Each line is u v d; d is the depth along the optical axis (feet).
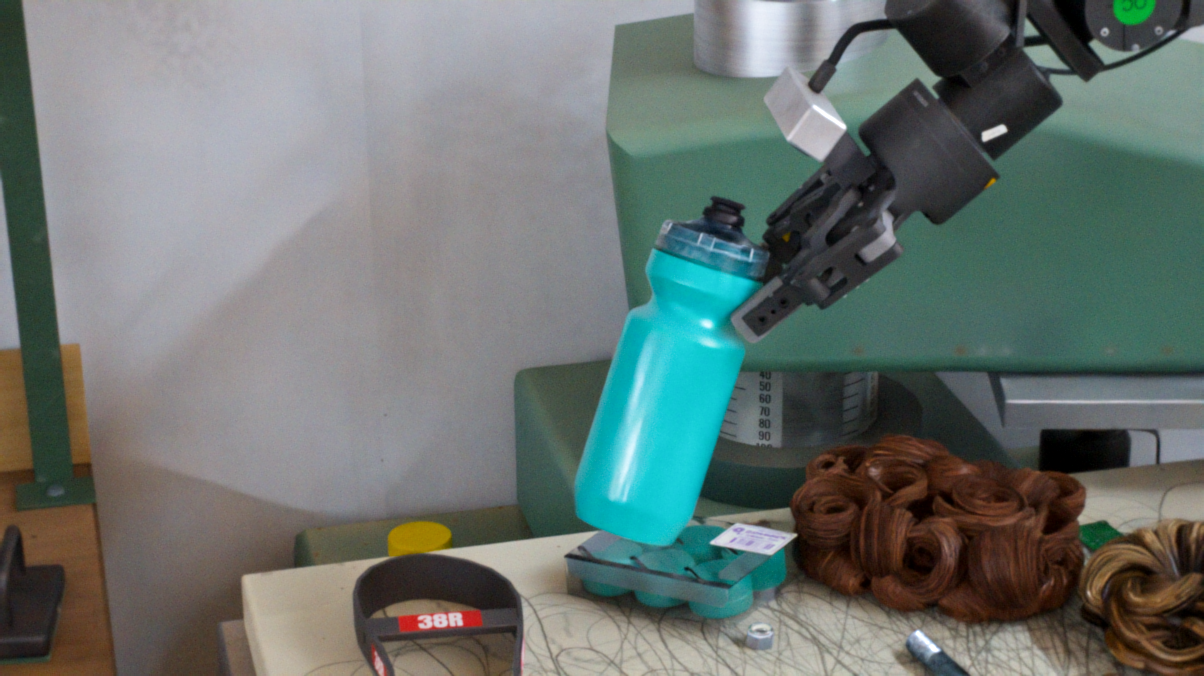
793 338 5.773
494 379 7.103
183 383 6.890
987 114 4.721
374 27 6.643
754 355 5.792
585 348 7.133
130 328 6.796
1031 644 5.168
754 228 5.673
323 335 6.933
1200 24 4.756
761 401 6.131
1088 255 5.679
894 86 5.600
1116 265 5.687
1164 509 5.731
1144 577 5.093
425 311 6.977
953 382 7.455
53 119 6.537
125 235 6.696
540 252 6.991
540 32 6.754
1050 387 5.760
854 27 4.770
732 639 5.197
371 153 6.770
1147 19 4.687
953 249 5.681
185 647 7.189
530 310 7.050
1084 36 4.857
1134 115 5.645
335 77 6.669
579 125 6.879
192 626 7.170
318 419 7.023
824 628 5.236
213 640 7.202
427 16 6.665
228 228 6.755
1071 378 5.806
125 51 6.515
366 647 5.060
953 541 5.206
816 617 5.279
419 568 5.339
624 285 7.089
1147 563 5.095
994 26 4.657
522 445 6.897
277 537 7.128
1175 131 5.620
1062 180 5.613
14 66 6.235
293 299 6.873
